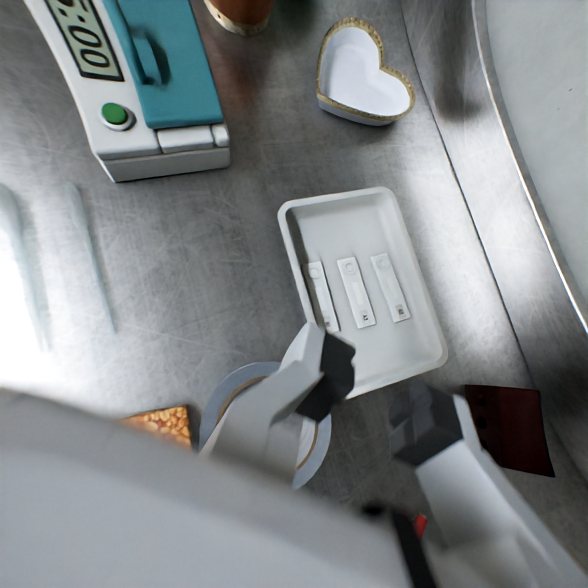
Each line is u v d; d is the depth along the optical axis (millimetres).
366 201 376
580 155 311
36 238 301
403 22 457
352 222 374
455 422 83
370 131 410
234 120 370
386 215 379
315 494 311
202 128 305
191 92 297
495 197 379
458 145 411
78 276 302
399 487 330
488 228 398
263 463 51
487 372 379
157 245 324
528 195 343
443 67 407
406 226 394
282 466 52
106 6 294
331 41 404
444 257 398
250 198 356
